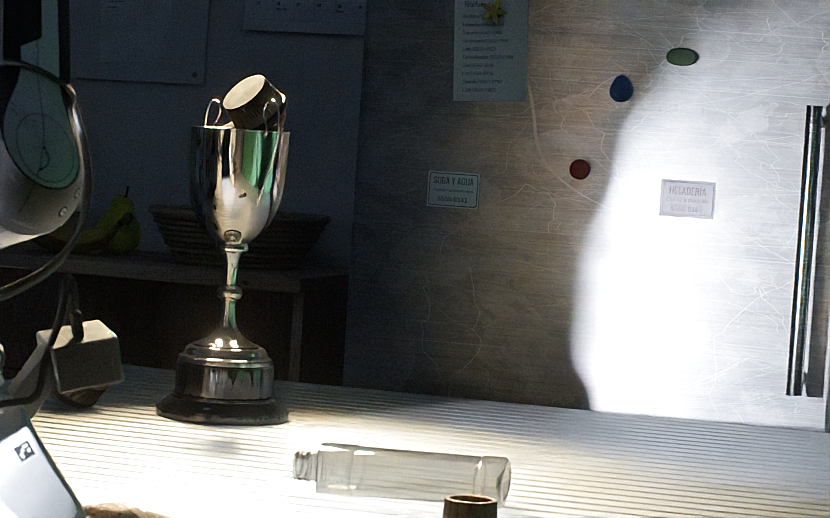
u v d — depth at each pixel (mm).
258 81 2438
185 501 1895
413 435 2430
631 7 3053
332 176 3907
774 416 3007
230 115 2436
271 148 2429
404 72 3155
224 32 3963
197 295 3971
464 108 3130
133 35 4009
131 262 3646
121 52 4017
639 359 3063
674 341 3047
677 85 3036
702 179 3029
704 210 3028
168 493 1931
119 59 4019
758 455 2448
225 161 2414
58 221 1495
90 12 4035
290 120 3929
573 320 3090
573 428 2584
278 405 2468
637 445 2467
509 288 3117
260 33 3942
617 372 3072
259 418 2424
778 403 3005
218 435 2325
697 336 3037
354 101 3891
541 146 3097
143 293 3944
